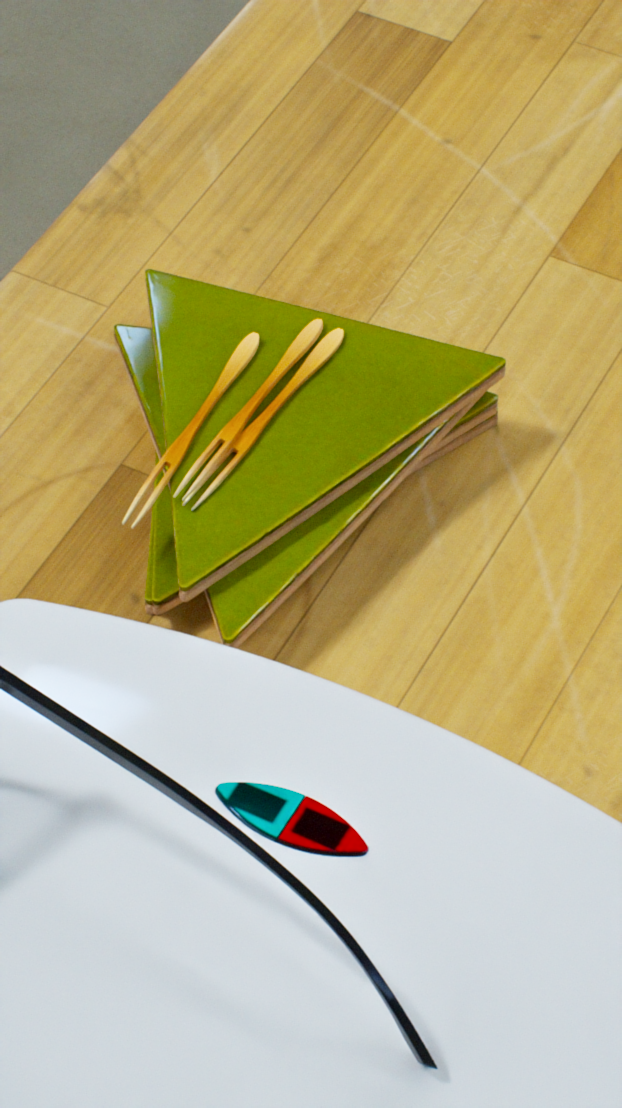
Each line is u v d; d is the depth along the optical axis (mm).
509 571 762
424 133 899
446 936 590
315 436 757
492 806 618
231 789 616
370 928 590
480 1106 561
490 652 741
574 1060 570
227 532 731
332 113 906
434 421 767
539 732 722
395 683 733
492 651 741
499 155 891
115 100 2159
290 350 778
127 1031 571
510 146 895
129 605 752
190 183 879
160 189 877
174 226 864
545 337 830
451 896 598
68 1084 563
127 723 632
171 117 903
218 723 633
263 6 947
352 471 748
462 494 783
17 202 2070
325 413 764
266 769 622
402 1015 560
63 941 586
